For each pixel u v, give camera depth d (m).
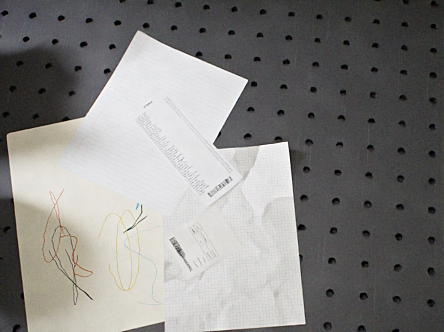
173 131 1.012
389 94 1.040
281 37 1.077
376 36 1.079
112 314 0.912
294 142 1.009
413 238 0.955
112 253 0.943
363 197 0.977
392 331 0.919
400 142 1.010
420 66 1.059
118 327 0.906
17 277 0.931
